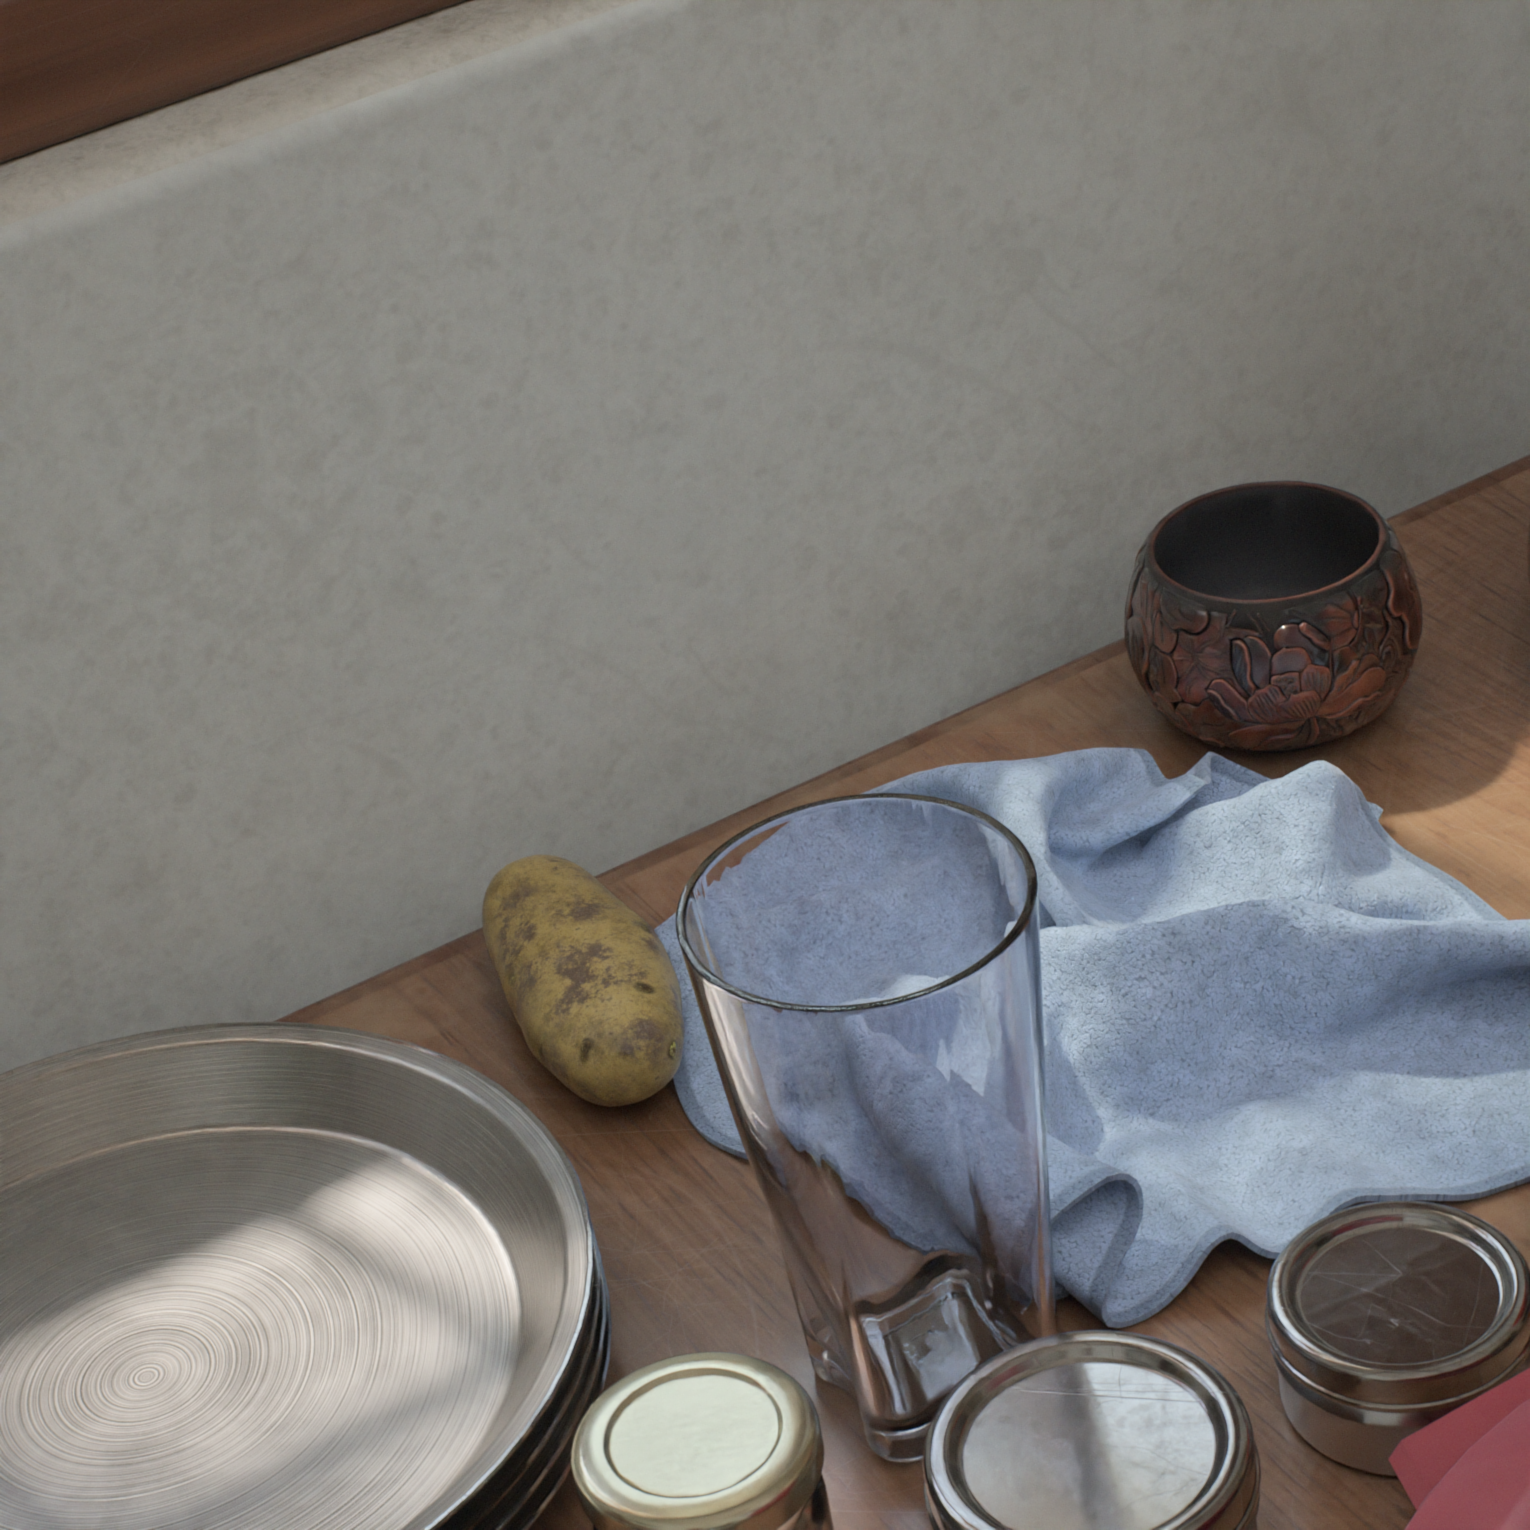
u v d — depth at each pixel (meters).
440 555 1.023
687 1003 0.986
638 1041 0.944
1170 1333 0.862
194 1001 1.049
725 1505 0.751
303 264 0.959
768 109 1.012
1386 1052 0.934
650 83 0.989
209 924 1.040
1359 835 0.992
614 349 1.022
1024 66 1.051
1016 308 1.089
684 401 1.042
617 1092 0.948
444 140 0.964
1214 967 0.923
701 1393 0.781
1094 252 1.095
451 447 1.009
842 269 1.050
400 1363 0.859
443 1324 0.869
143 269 0.936
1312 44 1.102
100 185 0.926
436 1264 0.888
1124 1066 0.922
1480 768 1.037
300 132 0.944
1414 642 1.041
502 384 1.008
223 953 1.047
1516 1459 0.684
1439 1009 0.943
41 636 0.970
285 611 1.005
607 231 1.003
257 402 0.971
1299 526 1.085
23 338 0.928
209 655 0.999
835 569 1.099
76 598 0.970
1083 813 1.018
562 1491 0.849
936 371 1.084
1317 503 1.073
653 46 0.984
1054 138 1.068
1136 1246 0.883
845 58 1.018
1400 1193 0.877
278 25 0.960
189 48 0.950
